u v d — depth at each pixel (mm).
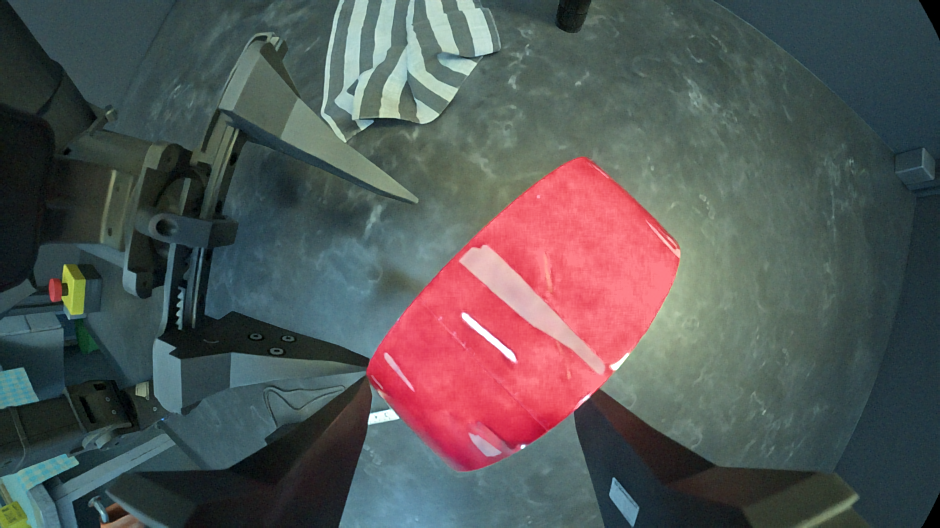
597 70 225
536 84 231
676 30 214
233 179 259
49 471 265
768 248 208
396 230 242
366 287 244
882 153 177
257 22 262
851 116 184
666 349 221
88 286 270
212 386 84
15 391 311
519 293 72
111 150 61
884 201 178
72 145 53
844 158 188
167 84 280
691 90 215
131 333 285
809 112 195
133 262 65
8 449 77
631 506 53
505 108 233
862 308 186
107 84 257
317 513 60
